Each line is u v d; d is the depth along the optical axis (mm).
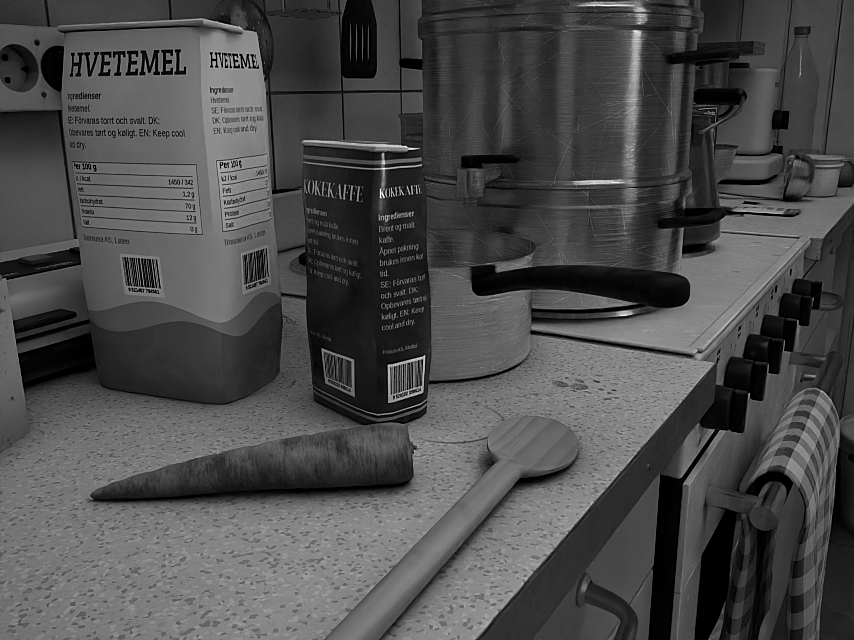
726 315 733
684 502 671
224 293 531
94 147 523
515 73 675
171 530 392
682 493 670
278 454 417
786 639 780
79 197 542
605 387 572
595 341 678
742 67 1815
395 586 321
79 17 804
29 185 783
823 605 1822
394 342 492
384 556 368
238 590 344
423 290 498
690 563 709
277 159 1069
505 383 582
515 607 338
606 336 675
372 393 500
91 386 585
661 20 668
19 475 450
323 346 527
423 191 488
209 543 380
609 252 709
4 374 481
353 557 368
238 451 421
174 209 514
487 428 506
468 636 314
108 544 381
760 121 1796
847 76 2094
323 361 531
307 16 999
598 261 709
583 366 616
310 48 1095
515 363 609
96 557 370
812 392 909
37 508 414
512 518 400
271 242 568
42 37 732
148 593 343
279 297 589
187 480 415
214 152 506
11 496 427
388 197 468
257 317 560
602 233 703
